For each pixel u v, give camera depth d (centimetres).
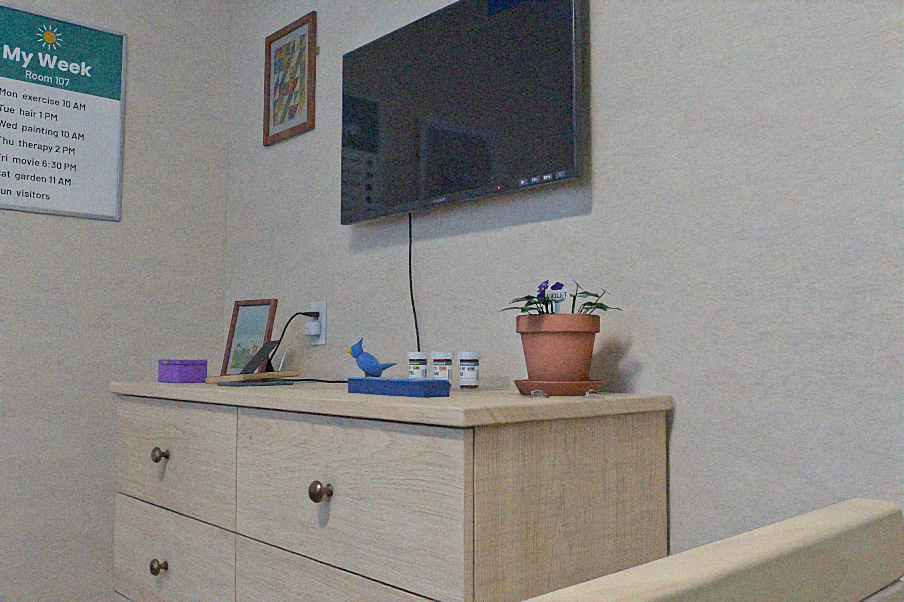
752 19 127.0
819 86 118.7
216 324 252.0
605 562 121.1
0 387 209.5
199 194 250.1
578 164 143.2
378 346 194.7
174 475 165.3
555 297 131.6
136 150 237.1
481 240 170.2
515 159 153.6
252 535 140.8
